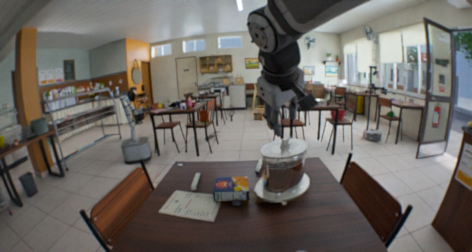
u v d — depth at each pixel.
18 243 0.706
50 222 1.178
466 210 0.590
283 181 0.621
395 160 2.239
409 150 2.469
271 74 0.310
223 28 5.872
